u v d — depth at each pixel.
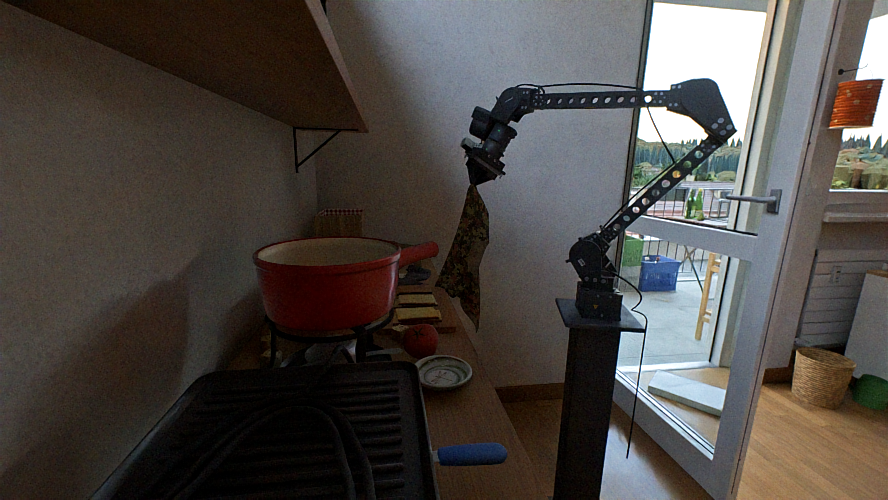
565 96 0.885
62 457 0.331
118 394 0.401
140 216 0.441
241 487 0.259
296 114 0.879
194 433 0.307
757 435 1.698
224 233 0.668
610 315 0.894
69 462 0.338
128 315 0.418
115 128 0.402
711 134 0.755
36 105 0.311
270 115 0.906
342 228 1.244
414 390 0.374
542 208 1.719
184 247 0.536
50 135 0.324
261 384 0.381
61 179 0.334
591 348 0.922
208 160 0.612
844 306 2.217
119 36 0.357
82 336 0.355
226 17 0.306
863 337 2.051
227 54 0.409
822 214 1.950
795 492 1.397
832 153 1.880
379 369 0.412
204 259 0.594
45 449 0.315
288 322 0.502
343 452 0.280
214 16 0.304
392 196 1.609
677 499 1.357
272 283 0.491
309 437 0.306
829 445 1.644
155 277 0.468
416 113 1.551
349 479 0.255
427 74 1.524
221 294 0.653
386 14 1.456
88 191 0.364
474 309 1.037
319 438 0.307
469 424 0.503
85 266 0.359
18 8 0.297
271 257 0.589
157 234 0.473
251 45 0.376
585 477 0.998
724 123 0.725
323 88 0.578
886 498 1.378
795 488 1.415
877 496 1.386
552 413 1.824
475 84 1.560
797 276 2.011
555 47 1.575
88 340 0.362
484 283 1.757
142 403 0.440
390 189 1.601
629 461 1.531
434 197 1.636
